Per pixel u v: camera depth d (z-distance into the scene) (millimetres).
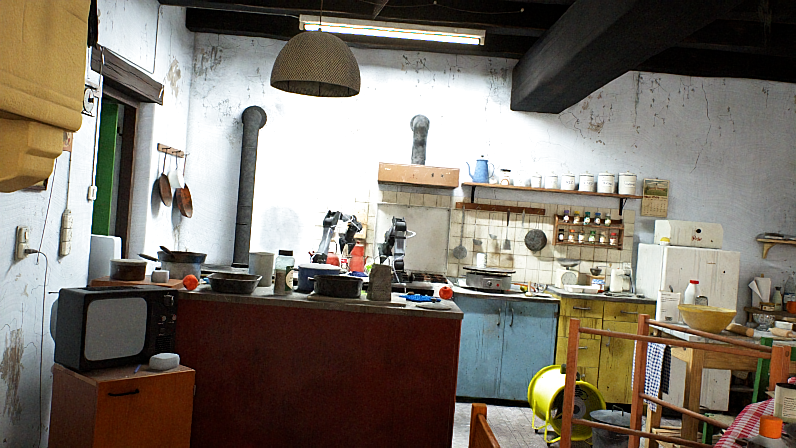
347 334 3178
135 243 4742
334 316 3176
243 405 3170
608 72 4058
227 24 5260
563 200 5601
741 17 4048
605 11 3246
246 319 3167
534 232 5525
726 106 5631
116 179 4736
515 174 5494
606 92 5603
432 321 3187
